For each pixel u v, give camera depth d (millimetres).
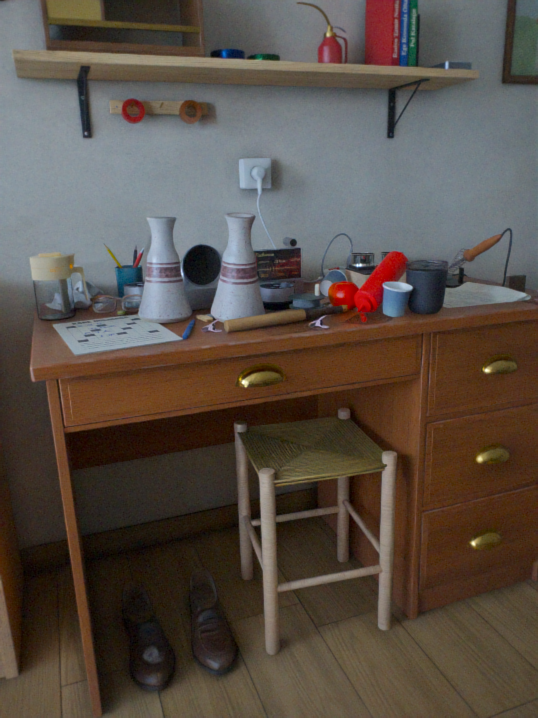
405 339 1221
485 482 1401
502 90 1801
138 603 1480
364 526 1479
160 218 1181
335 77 1467
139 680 1261
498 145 1845
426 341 1243
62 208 1458
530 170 1911
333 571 1625
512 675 1268
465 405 1321
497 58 1768
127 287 1388
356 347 1184
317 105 1614
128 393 1045
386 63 1504
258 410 1740
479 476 1389
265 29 1517
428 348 1249
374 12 1527
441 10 1669
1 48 1331
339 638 1384
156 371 1053
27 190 1421
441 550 1408
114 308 1340
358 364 1196
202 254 1326
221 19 1475
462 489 1381
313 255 1722
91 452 1596
